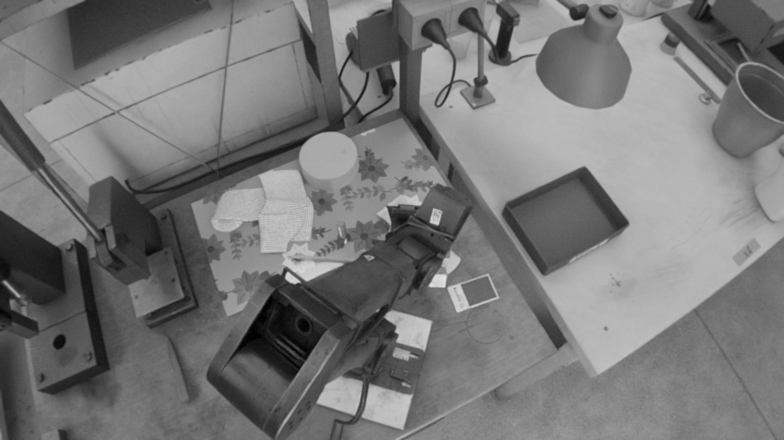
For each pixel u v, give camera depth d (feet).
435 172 3.038
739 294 5.474
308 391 1.203
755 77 2.945
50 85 2.218
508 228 2.851
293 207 2.835
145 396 2.379
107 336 2.534
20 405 2.556
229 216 2.816
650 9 4.177
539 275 2.704
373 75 3.684
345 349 1.331
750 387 4.896
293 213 2.834
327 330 1.205
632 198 2.948
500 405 4.949
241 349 1.273
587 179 2.944
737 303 5.416
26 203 6.226
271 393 1.209
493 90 3.386
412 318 2.548
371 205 2.926
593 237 2.806
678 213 2.893
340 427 2.322
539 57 2.197
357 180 3.013
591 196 2.944
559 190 2.966
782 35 3.156
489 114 3.276
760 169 3.070
